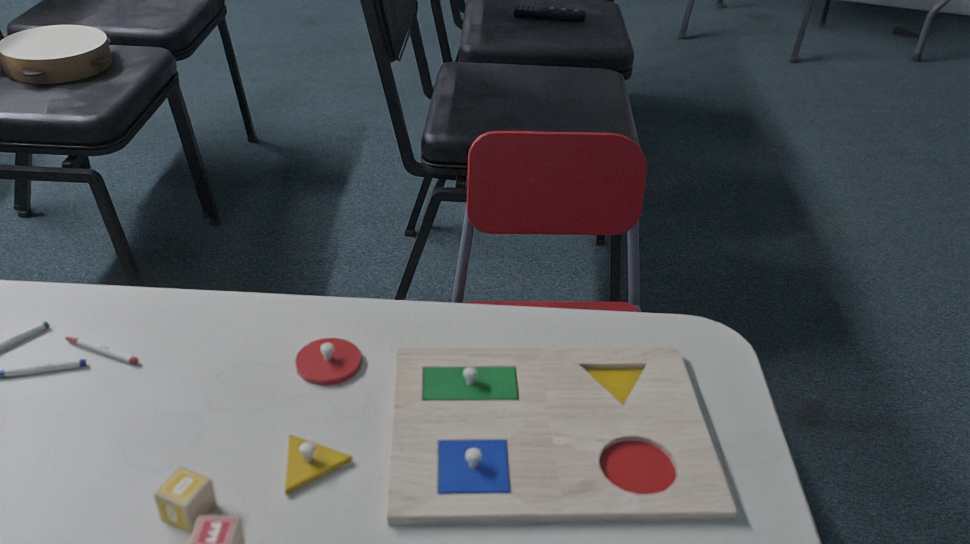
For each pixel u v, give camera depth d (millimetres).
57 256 1960
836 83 2960
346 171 2337
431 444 783
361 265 1966
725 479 775
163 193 2209
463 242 1328
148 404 832
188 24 1942
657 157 2461
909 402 1639
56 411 821
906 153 2525
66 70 1616
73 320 936
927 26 3079
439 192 1511
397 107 1468
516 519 724
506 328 946
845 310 1876
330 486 754
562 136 1250
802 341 1783
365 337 926
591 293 1901
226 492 746
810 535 726
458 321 954
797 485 771
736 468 786
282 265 1957
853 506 1426
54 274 1902
